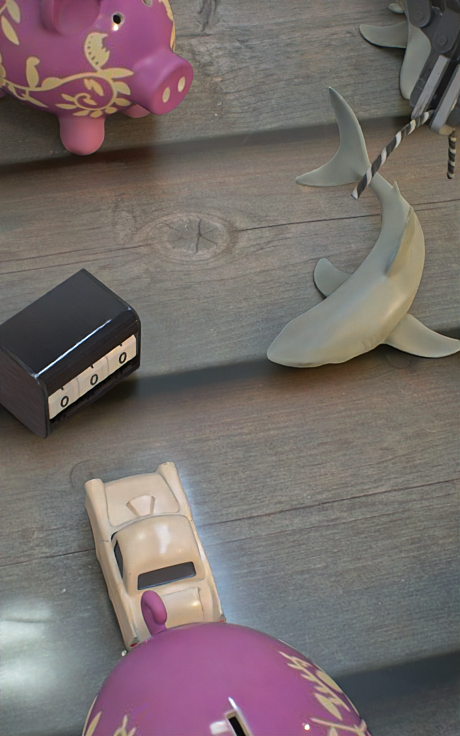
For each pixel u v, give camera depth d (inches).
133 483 24.46
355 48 34.91
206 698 18.37
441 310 29.42
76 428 26.76
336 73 34.21
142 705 18.64
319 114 33.17
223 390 27.62
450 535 25.83
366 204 31.31
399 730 23.27
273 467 26.52
